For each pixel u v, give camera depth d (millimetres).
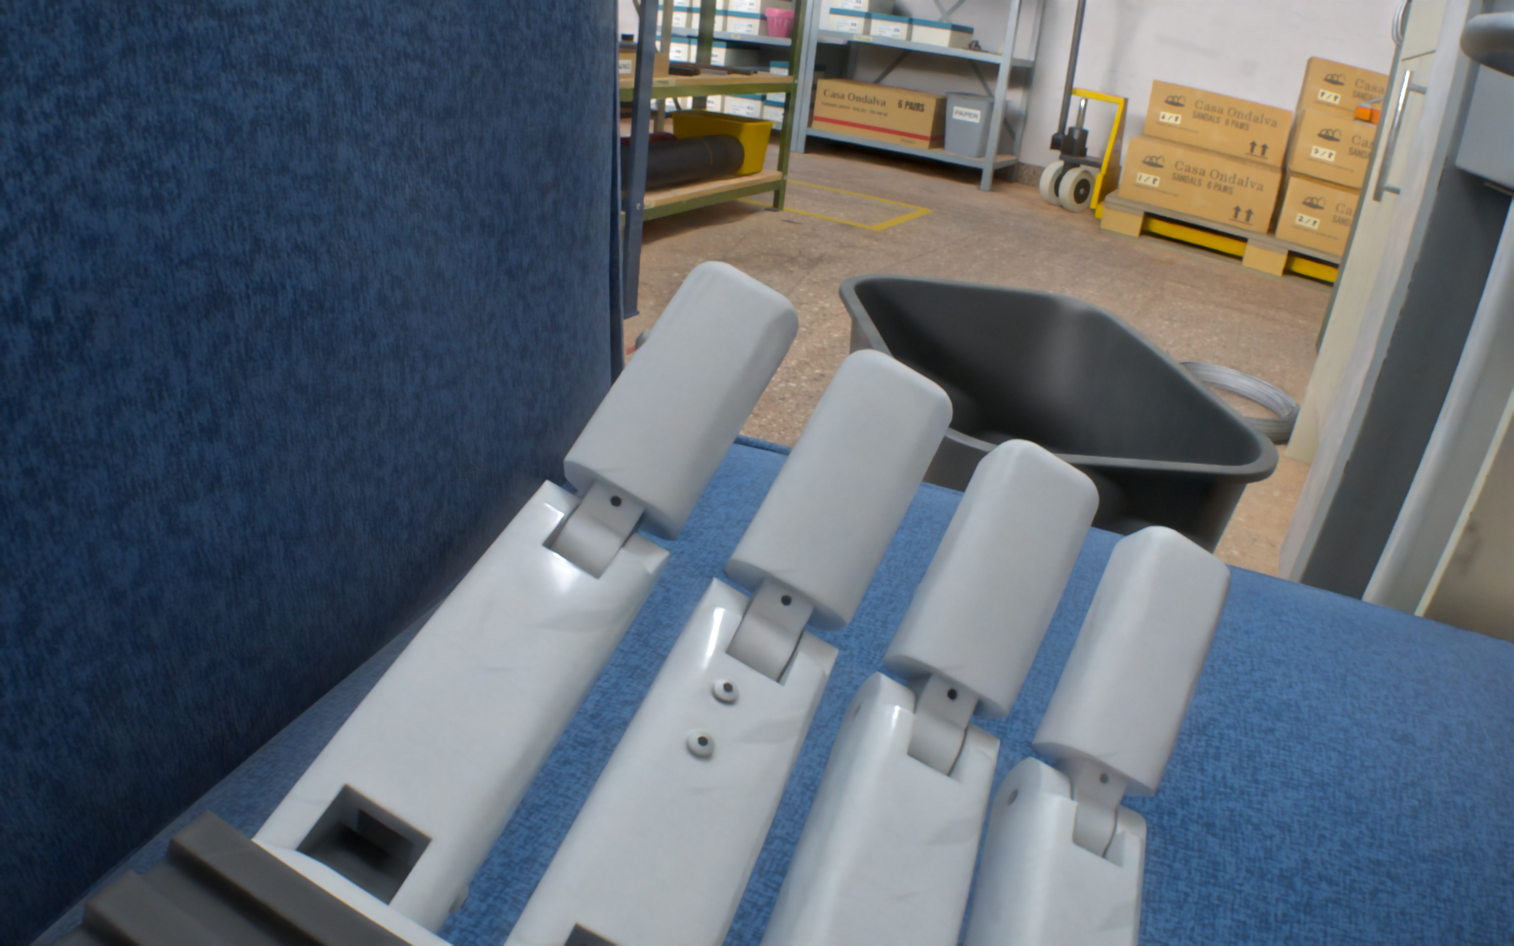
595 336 291
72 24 110
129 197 125
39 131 109
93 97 116
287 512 172
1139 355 757
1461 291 404
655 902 68
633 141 1706
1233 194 2995
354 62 164
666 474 95
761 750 82
